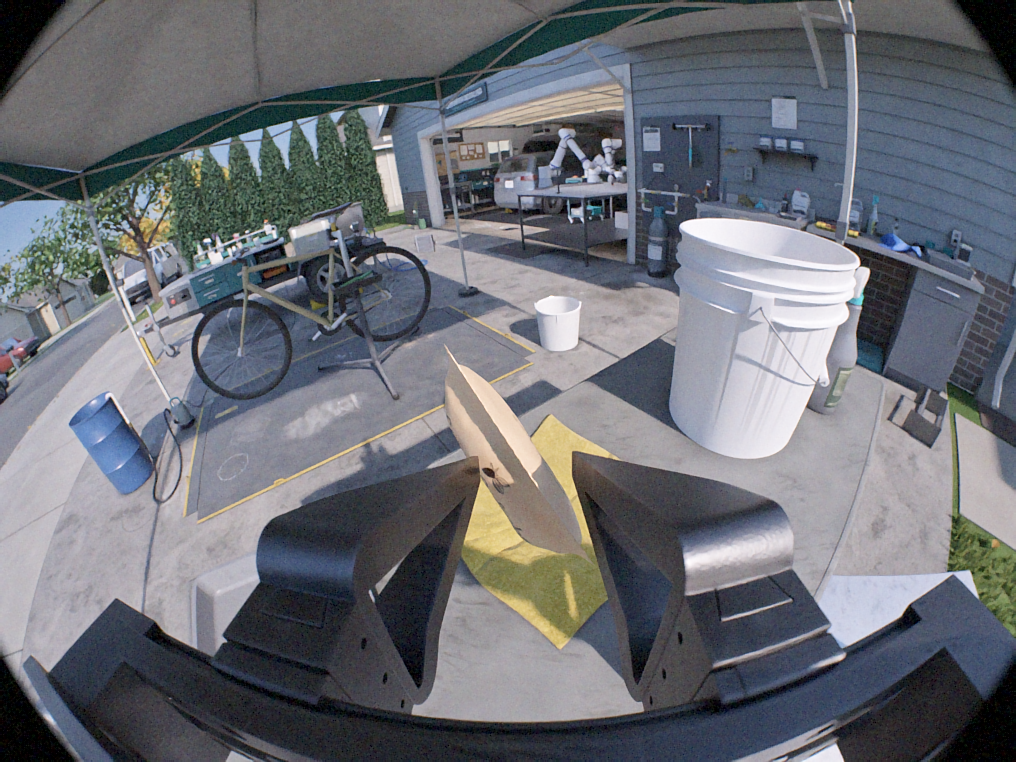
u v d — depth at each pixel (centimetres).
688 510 5.1
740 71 199.3
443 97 258.9
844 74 134.5
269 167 739.5
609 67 291.8
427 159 712.1
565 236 448.7
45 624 58.2
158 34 75.1
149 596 95.2
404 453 173.1
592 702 28.6
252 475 164.2
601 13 121.9
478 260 471.5
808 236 49.8
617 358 227.0
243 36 111.8
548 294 334.7
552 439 65.1
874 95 124.9
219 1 80.9
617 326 265.1
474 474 11.5
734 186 260.2
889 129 128.8
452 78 237.3
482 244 558.4
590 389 77.4
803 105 174.9
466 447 12.7
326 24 136.3
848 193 81.9
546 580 42.3
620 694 28.9
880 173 151.2
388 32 168.2
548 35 152.2
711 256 44.0
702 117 248.4
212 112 163.0
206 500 148.0
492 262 454.3
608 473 8.2
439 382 224.5
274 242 344.8
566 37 145.2
